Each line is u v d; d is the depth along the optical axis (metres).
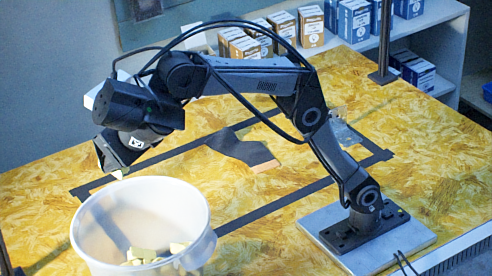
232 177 1.827
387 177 1.797
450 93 2.871
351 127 1.966
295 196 1.758
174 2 2.335
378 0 2.463
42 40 2.197
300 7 2.624
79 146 1.963
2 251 1.531
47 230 1.713
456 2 2.693
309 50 2.483
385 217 1.635
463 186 1.758
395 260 1.565
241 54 2.282
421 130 1.941
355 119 1.995
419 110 2.013
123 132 1.298
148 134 1.261
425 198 1.731
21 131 2.298
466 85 3.155
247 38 2.330
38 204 1.787
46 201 1.794
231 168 1.855
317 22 2.446
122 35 2.296
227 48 2.344
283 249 1.622
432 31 2.840
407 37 2.954
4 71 2.183
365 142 1.911
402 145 1.894
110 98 1.197
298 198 1.752
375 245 1.593
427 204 1.715
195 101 2.105
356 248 1.588
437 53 2.857
